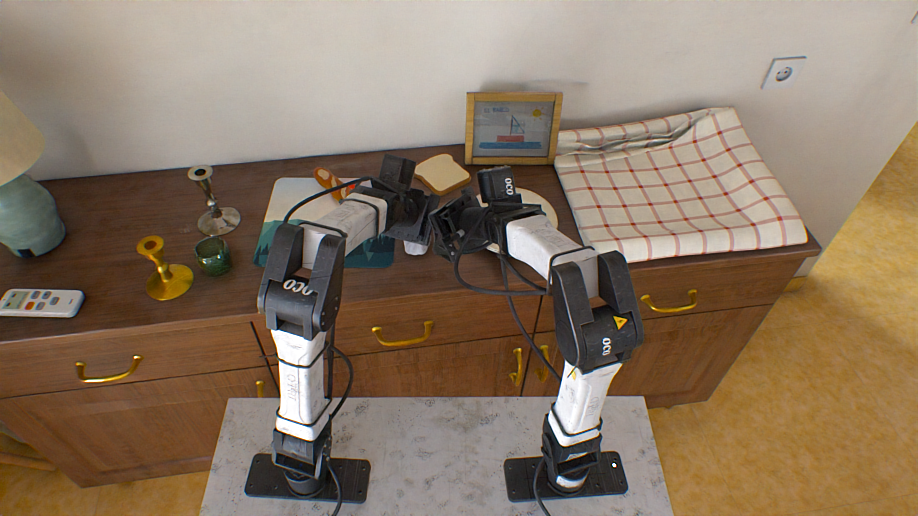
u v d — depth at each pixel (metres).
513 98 1.344
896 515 1.710
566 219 1.327
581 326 0.722
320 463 0.915
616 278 0.731
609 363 0.752
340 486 0.942
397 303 1.194
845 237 2.432
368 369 1.394
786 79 1.499
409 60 1.316
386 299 1.180
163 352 1.216
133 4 1.142
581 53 1.368
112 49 1.199
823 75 1.521
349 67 1.307
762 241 1.256
